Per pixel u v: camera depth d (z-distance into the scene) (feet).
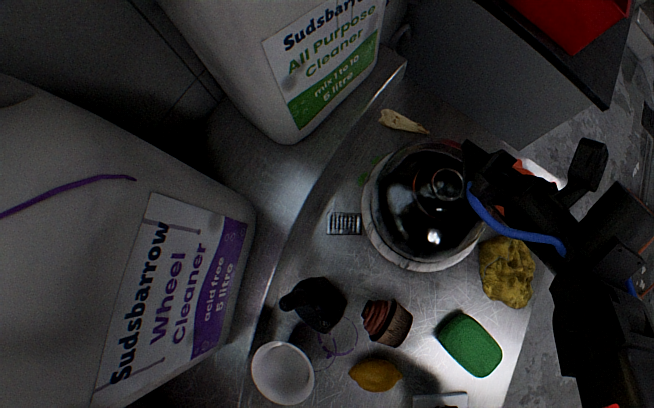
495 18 1.713
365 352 0.961
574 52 2.006
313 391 0.766
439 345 1.196
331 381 0.832
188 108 0.352
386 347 1.028
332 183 0.940
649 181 8.390
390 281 1.085
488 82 2.425
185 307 0.262
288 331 0.747
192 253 0.279
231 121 0.524
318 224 0.891
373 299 1.024
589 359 0.529
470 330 1.187
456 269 1.306
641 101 8.856
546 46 1.891
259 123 0.519
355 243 0.997
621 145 7.542
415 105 1.214
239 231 0.484
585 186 0.838
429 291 1.202
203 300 0.332
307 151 0.757
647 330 0.623
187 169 0.250
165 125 0.286
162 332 0.188
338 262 0.938
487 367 1.215
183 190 0.231
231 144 0.533
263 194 0.636
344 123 0.857
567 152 6.031
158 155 0.164
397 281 1.107
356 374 0.838
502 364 1.406
